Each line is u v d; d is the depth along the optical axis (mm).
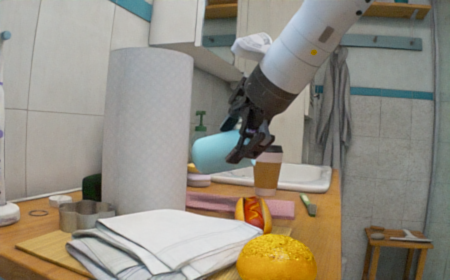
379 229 1684
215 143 548
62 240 316
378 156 1812
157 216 342
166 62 402
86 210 408
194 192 650
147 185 402
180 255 259
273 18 1449
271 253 253
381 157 1806
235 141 538
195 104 1075
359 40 1824
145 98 396
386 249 1791
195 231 305
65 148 554
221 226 337
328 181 806
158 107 401
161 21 767
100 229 301
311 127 1953
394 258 1771
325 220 489
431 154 1694
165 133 409
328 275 285
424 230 1690
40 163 499
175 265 248
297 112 1422
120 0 654
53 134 524
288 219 489
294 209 559
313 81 1685
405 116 1749
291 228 429
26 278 251
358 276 1850
